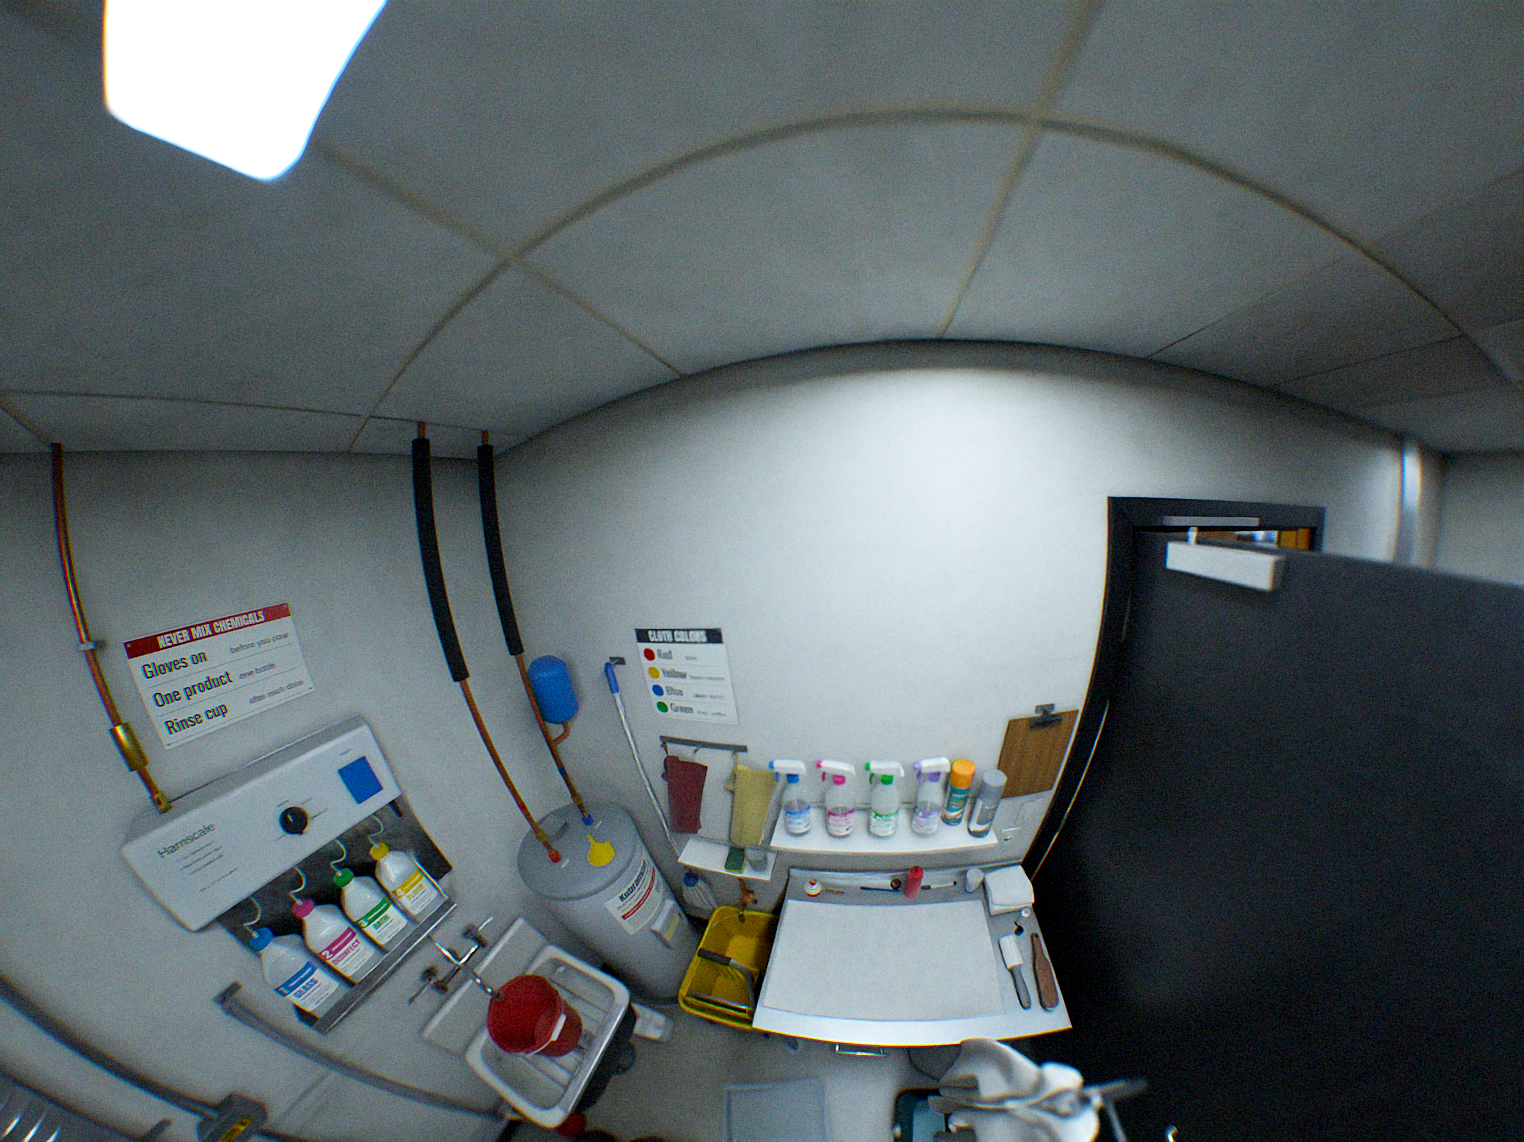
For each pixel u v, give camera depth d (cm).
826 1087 43.6
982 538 65.8
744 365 68.6
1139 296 26.2
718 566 80.1
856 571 73.5
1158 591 47.9
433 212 11.2
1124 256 20.1
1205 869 20.9
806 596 77.1
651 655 89.6
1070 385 52.7
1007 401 57.8
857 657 77.5
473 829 67.5
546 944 69.8
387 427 42.9
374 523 52.6
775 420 70.1
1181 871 25.8
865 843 73.1
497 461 90.7
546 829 82.6
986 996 40.3
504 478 91.1
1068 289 31.5
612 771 107.5
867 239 29.8
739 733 89.4
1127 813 46.9
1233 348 25.3
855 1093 39.8
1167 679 43.7
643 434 77.2
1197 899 19.4
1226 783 23.5
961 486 64.7
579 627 94.6
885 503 69.1
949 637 71.8
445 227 13.4
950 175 17.5
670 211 22.8
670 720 93.9
